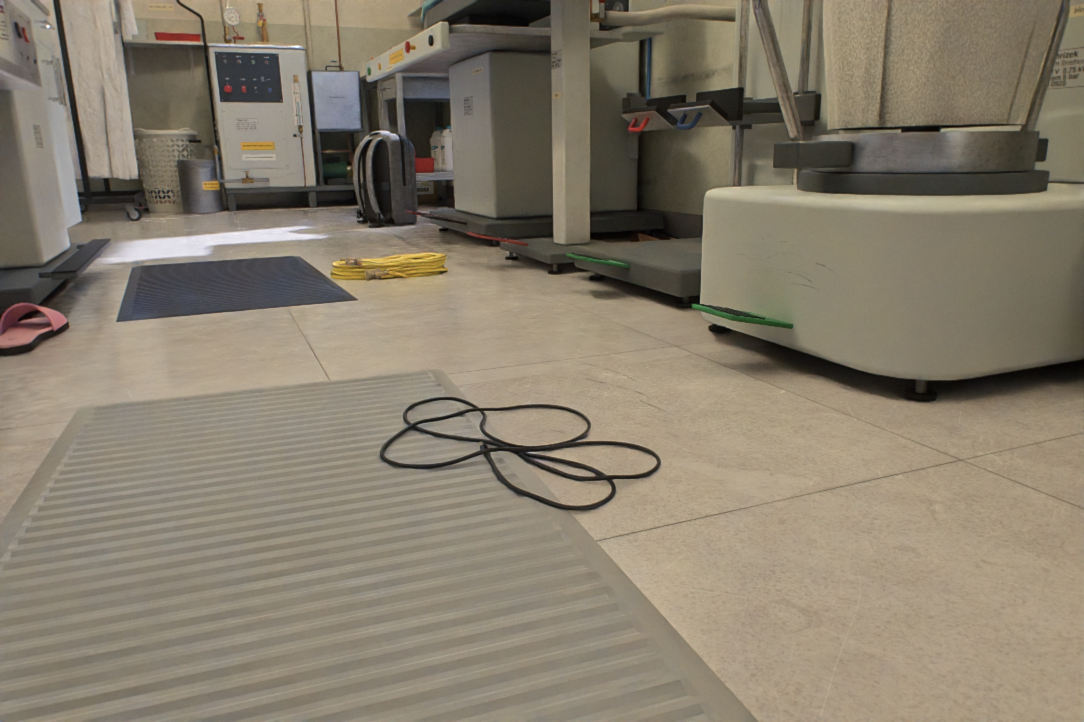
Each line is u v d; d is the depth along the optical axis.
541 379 1.226
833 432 0.979
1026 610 0.600
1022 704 0.499
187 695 0.506
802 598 0.620
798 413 1.051
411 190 3.841
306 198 5.620
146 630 0.579
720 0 2.727
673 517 0.760
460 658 0.539
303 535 0.723
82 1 4.082
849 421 1.017
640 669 0.527
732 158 2.219
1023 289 1.068
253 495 0.804
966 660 0.543
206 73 5.260
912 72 1.173
